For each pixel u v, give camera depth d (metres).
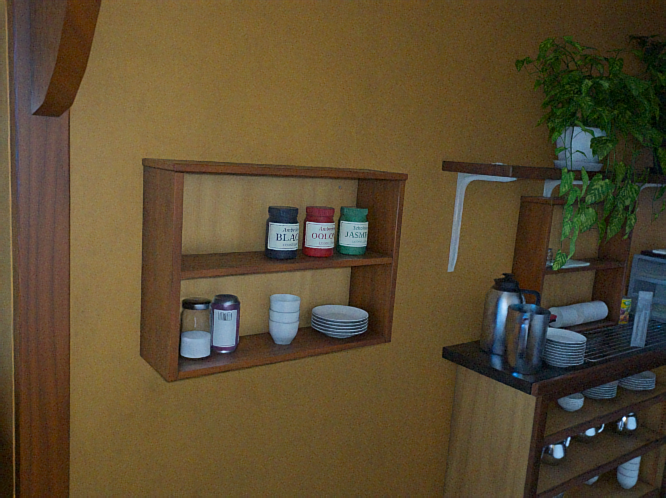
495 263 2.044
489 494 1.920
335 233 1.605
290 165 1.476
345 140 1.579
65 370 1.197
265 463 1.614
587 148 1.928
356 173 1.398
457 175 1.856
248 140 1.413
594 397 2.154
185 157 1.329
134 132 1.255
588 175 1.829
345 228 1.498
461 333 2.004
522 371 1.760
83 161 1.206
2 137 1.170
